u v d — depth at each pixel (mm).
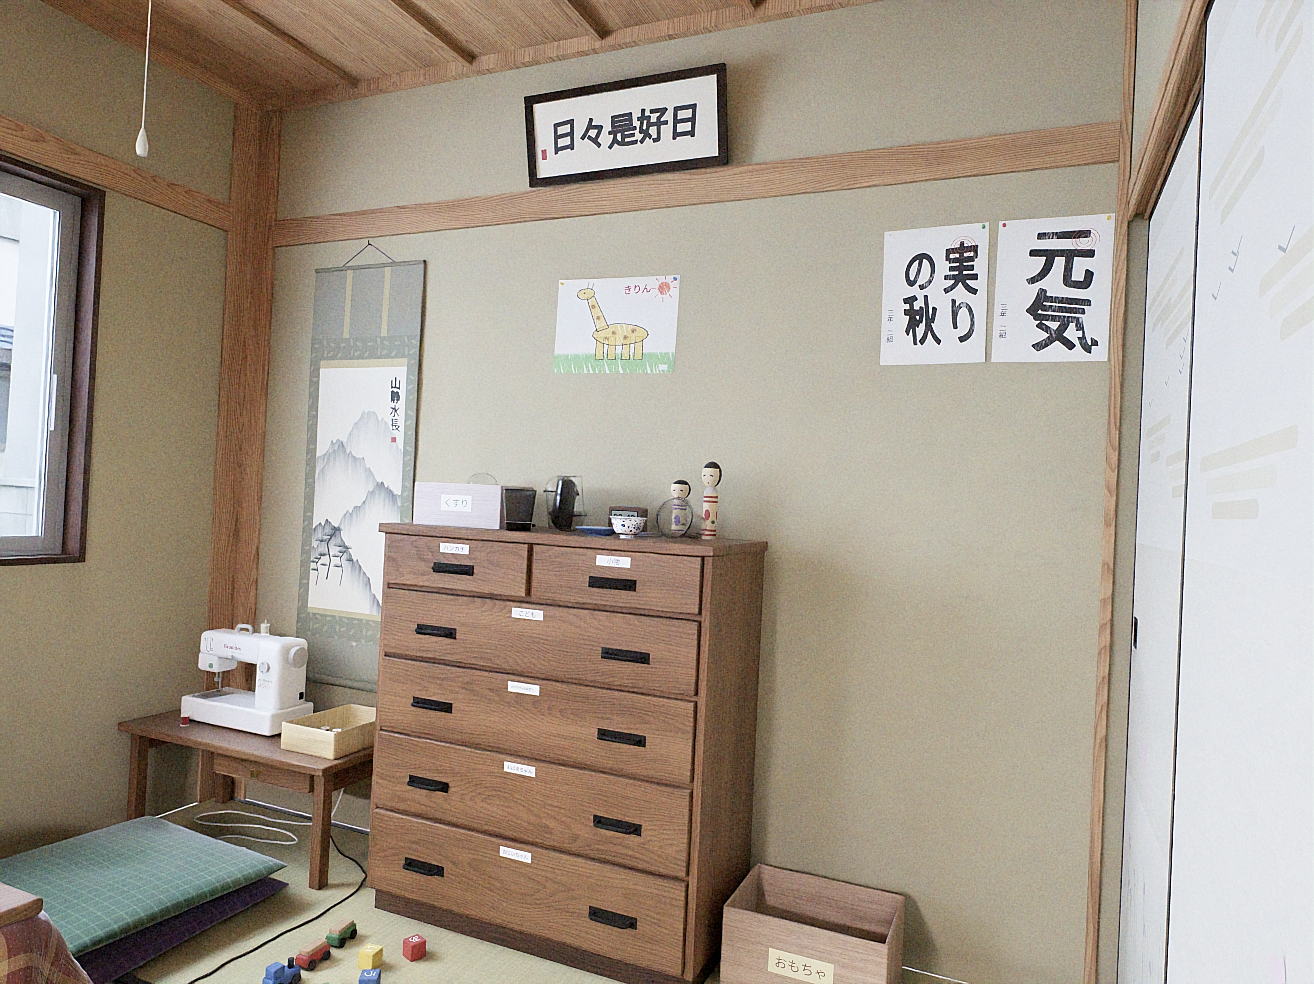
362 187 2802
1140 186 1705
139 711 2673
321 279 2850
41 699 2404
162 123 2665
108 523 2559
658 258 2367
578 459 2449
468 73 2615
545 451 2494
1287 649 665
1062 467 1946
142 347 2634
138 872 2060
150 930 1936
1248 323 830
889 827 2074
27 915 1377
